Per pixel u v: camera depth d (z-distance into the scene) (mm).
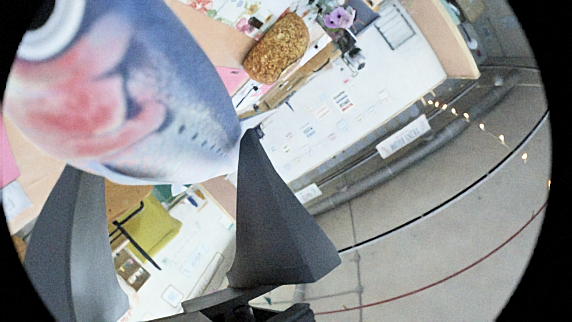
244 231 94
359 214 3549
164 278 3653
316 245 67
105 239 53
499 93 2051
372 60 2520
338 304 2129
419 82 2403
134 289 2915
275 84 1185
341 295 2238
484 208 1500
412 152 3251
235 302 77
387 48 2372
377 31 2315
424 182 2830
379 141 5504
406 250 2108
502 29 1989
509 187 1277
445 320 943
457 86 4029
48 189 204
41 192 185
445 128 2876
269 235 76
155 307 3006
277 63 461
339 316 1937
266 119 3427
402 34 2204
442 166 2719
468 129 2691
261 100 1260
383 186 3688
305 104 3115
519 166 1243
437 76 2257
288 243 66
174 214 4971
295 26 408
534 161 986
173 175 58
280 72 482
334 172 6116
